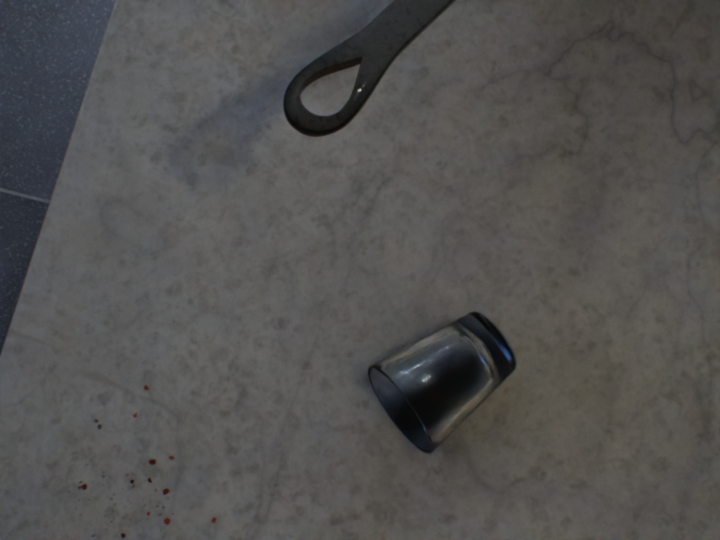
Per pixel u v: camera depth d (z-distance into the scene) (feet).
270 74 2.877
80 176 2.842
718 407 2.694
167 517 2.684
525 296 2.756
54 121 5.756
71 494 2.700
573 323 2.740
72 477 2.707
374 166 2.826
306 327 2.757
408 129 2.841
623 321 2.738
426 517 2.667
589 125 2.829
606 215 2.786
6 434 2.730
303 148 2.839
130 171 2.841
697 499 2.657
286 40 2.893
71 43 5.830
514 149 2.823
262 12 2.908
